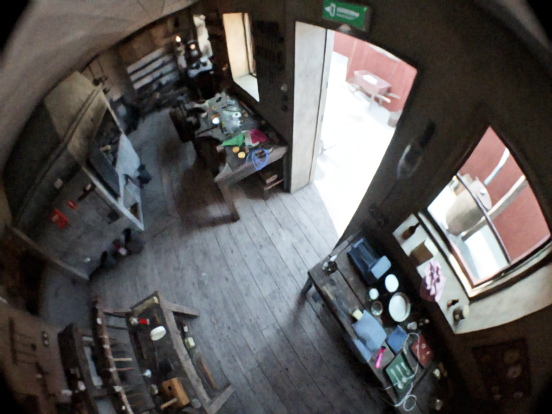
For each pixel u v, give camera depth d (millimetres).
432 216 1114
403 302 1109
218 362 1663
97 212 1616
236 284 2110
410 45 479
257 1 1091
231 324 1883
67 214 1279
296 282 2115
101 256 2007
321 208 2562
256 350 1744
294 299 2011
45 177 808
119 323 1751
